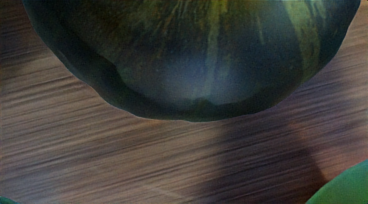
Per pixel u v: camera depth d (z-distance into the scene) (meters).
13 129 0.219
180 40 0.172
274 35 0.177
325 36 0.184
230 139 0.229
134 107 0.186
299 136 0.233
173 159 0.225
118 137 0.224
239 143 0.230
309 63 0.186
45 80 0.223
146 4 0.171
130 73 0.177
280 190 0.229
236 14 0.173
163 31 0.172
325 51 0.187
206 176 0.226
